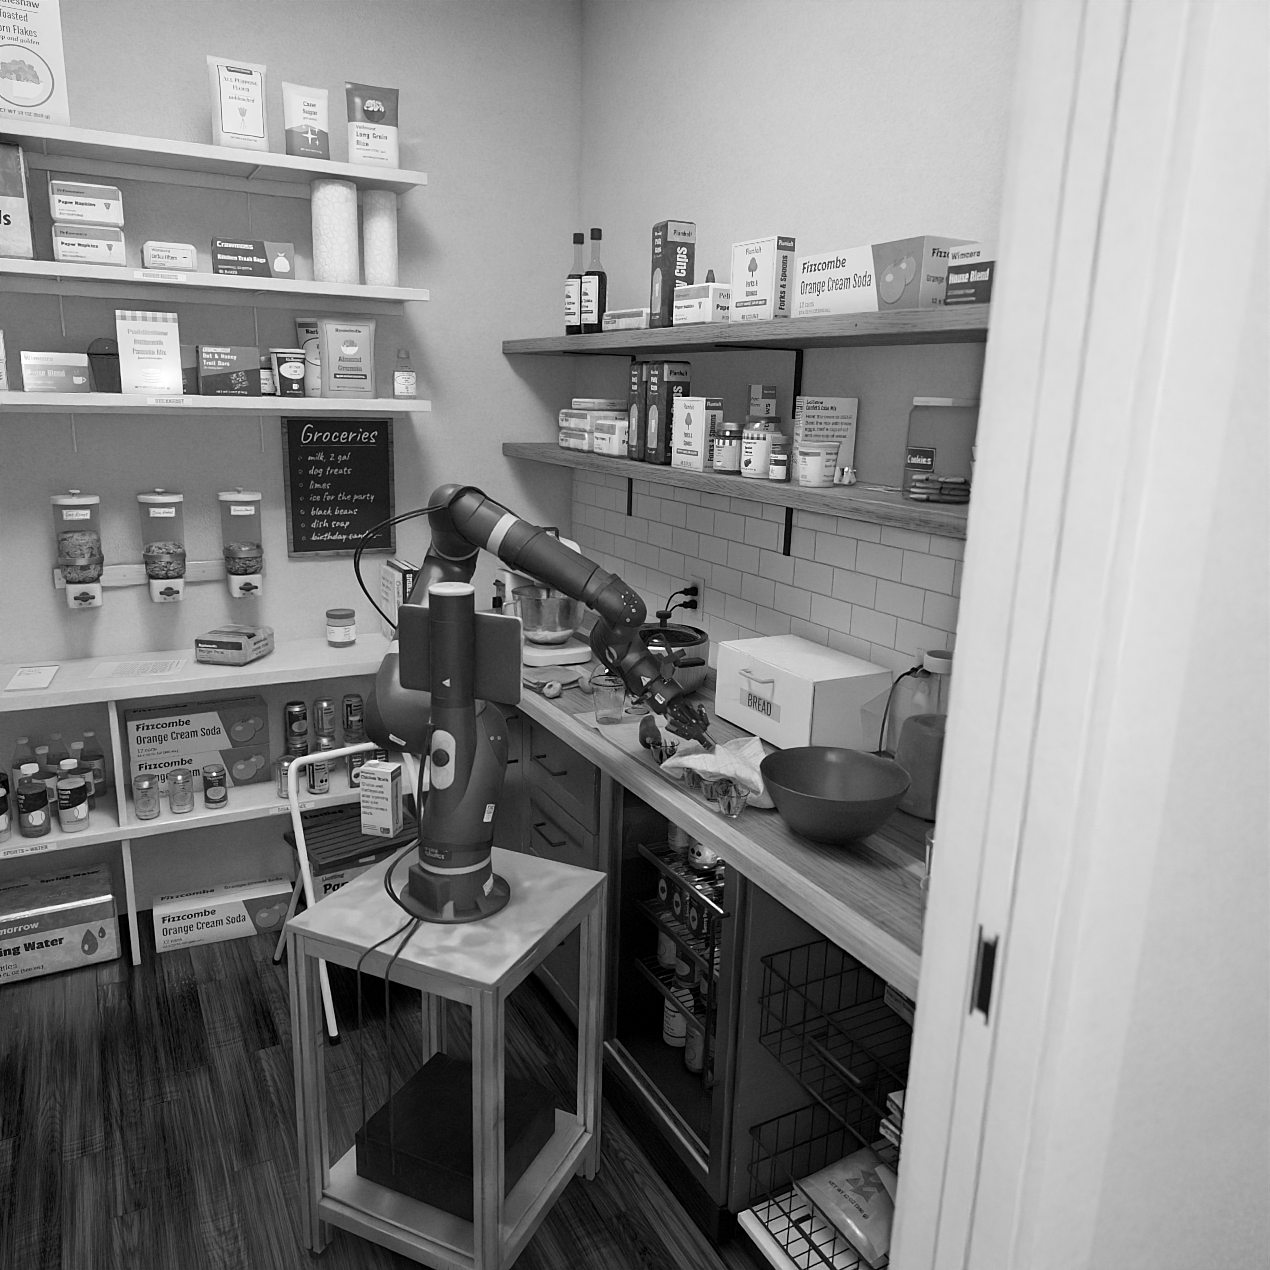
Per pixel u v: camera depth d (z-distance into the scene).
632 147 3.105
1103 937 0.915
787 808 1.779
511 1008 2.828
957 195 2.005
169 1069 2.538
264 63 2.924
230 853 3.385
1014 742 0.932
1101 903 0.901
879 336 1.885
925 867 1.728
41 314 2.804
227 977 2.935
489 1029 1.688
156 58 2.799
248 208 2.981
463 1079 2.156
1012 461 0.909
